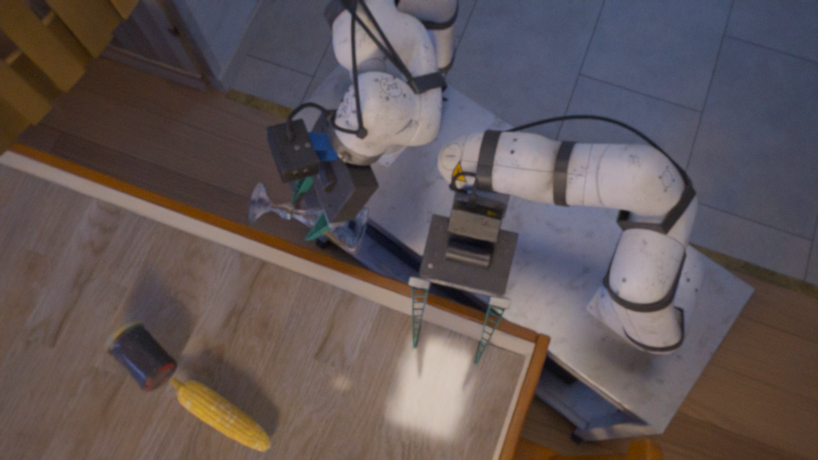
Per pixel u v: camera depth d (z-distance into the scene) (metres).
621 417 1.402
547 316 1.282
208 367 1.192
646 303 0.840
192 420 1.165
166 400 1.176
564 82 2.206
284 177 0.828
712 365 1.922
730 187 2.083
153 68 2.199
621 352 1.258
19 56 0.201
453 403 1.164
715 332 1.265
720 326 1.268
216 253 1.255
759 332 1.947
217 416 1.122
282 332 1.208
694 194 0.843
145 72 2.254
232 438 1.132
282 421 1.161
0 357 1.206
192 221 1.277
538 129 2.158
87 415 1.172
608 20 2.274
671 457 1.850
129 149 2.170
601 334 1.269
